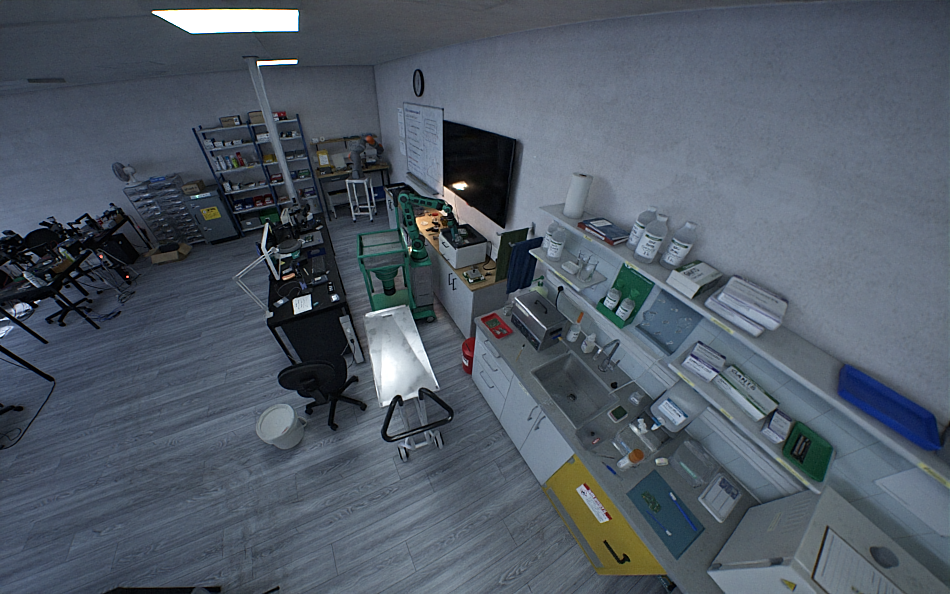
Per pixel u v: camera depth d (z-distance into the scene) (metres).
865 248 0.631
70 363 2.401
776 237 0.821
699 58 0.846
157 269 3.824
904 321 0.589
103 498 1.567
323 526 1.630
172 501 1.624
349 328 2.362
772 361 0.750
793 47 0.633
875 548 0.601
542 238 1.916
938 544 0.568
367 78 4.446
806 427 0.831
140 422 2.022
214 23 1.019
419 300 2.936
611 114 1.228
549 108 1.546
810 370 0.705
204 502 1.649
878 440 0.674
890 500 0.660
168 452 1.870
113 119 3.128
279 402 2.300
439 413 2.322
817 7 0.561
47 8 0.651
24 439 1.774
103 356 2.509
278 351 2.736
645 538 0.974
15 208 3.020
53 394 2.115
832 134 0.626
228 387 2.369
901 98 0.495
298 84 4.030
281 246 1.990
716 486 1.104
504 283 2.524
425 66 2.736
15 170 2.827
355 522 1.666
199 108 3.578
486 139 2.075
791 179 0.741
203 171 4.079
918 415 0.570
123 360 2.493
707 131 0.910
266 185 4.360
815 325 0.779
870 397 0.622
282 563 1.452
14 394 2.062
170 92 3.296
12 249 2.375
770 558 0.668
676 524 1.001
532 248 1.931
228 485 1.752
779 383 0.908
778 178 0.770
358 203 5.194
